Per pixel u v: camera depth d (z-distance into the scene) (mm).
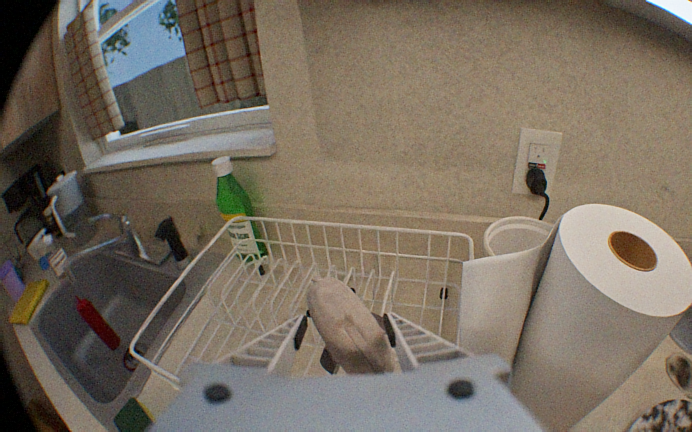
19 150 596
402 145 482
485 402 52
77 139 631
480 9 328
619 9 258
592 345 159
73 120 591
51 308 467
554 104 384
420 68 401
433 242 560
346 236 595
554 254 195
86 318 508
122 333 648
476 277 229
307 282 557
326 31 388
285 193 588
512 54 357
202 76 516
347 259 604
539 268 252
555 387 199
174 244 555
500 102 405
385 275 563
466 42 363
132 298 728
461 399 54
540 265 249
